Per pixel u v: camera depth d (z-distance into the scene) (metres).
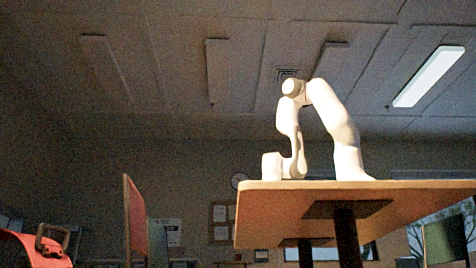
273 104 5.011
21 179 4.410
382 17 3.517
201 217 5.384
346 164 1.383
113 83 4.279
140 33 3.649
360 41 3.837
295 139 1.647
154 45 3.822
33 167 4.684
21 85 4.385
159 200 5.460
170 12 3.395
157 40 3.751
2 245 1.478
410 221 1.444
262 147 6.001
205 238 5.246
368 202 1.129
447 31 3.722
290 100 1.736
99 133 5.726
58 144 5.381
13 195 4.247
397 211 1.277
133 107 5.001
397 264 5.092
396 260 5.125
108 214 5.308
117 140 5.875
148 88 4.574
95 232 5.176
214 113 5.179
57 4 3.275
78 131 5.645
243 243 1.876
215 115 5.224
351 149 1.408
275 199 1.095
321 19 3.525
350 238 1.153
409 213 1.311
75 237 5.125
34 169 4.709
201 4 3.313
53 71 4.188
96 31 3.607
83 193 5.428
